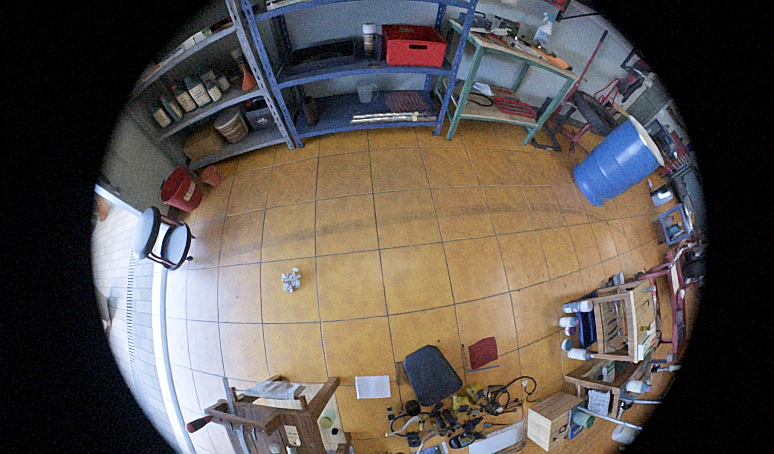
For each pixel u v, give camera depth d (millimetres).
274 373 799
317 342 879
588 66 841
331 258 1017
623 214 1323
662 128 1014
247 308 892
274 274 965
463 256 1066
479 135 1379
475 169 1261
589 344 888
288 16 608
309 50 827
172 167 911
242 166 1171
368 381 837
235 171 1156
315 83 1145
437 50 746
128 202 526
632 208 1382
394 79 1239
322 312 928
